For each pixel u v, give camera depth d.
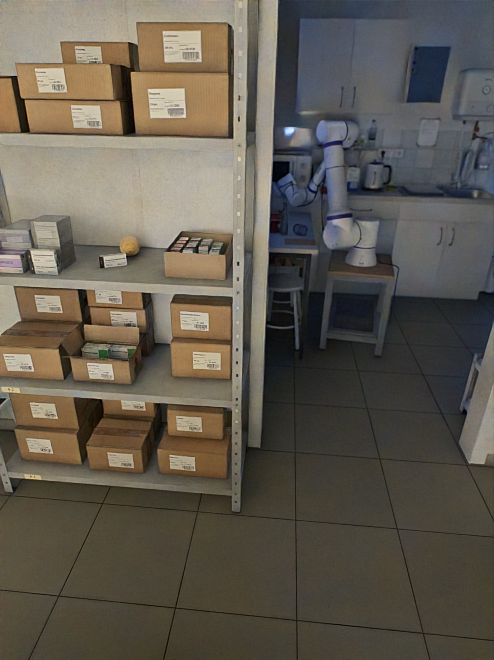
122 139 1.265
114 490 1.963
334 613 1.503
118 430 1.924
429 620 1.488
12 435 2.273
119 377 1.696
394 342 3.229
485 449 2.104
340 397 2.612
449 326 3.477
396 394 2.648
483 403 2.028
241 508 1.886
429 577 1.623
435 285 3.882
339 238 2.744
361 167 4.051
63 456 1.917
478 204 3.533
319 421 2.412
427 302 3.895
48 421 1.869
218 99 1.264
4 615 1.481
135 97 1.285
